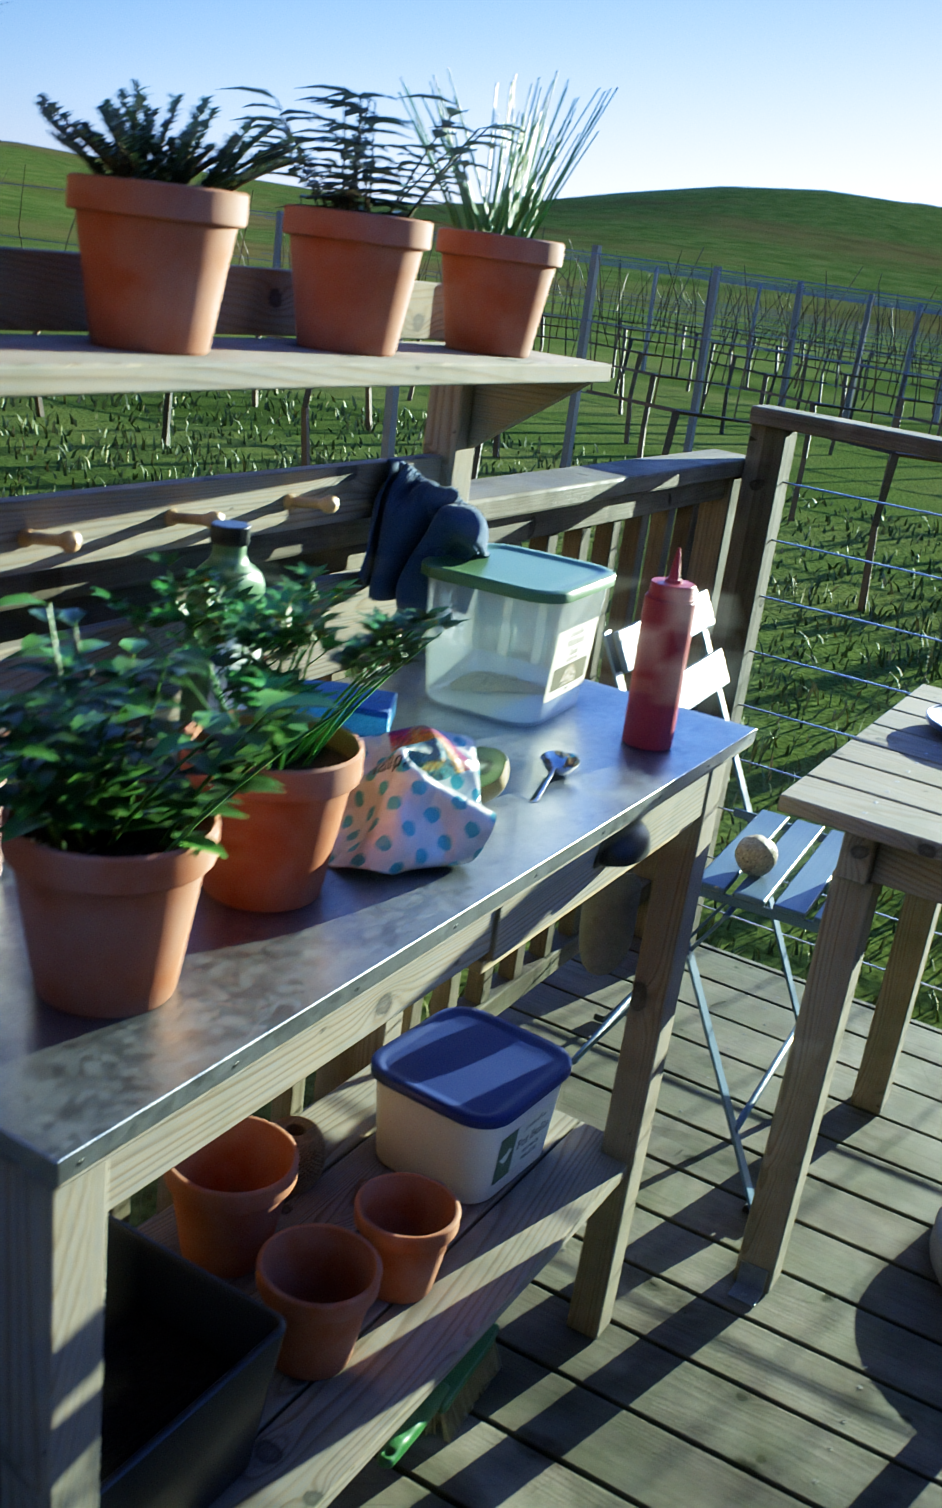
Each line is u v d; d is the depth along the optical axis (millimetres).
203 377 976
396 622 982
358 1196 1430
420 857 1073
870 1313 1921
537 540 2059
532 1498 1552
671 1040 2548
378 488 1516
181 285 977
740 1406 1722
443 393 1591
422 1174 1609
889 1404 1753
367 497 1503
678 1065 2470
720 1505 1573
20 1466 825
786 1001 2742
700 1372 1770
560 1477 1585
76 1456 831
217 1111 869
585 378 1477
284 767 989
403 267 1183
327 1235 1366
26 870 788
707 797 1539
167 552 1307
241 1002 873
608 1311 1812
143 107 982
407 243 1165
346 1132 1697
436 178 1198
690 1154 2221
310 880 998
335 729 1006
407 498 1485
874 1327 1887
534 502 1911
